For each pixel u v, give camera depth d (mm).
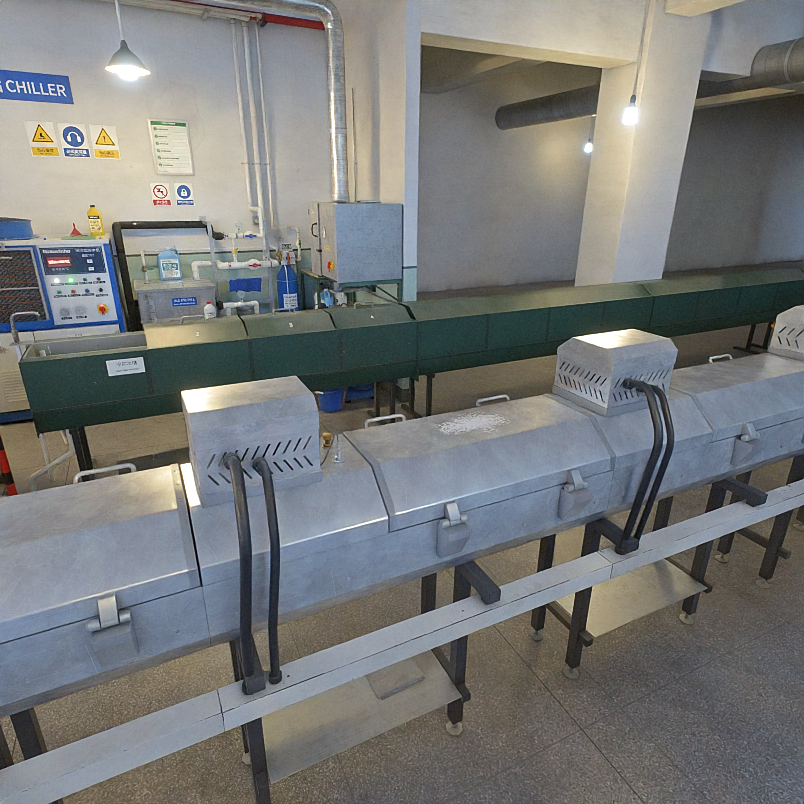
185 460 3579
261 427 1184
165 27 4553
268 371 3485
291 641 2262
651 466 1604
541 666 2153
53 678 1074
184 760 1797
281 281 5325
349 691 1771
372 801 1680
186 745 1205
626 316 4765
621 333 1802
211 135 4951
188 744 1206
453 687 1788
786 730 1918
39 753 1444
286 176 5347
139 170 4798
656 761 1806
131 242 4952
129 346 3450
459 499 1400
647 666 2160
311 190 5495
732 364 2192
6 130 4330
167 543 1139
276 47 4950
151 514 1159
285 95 5109
